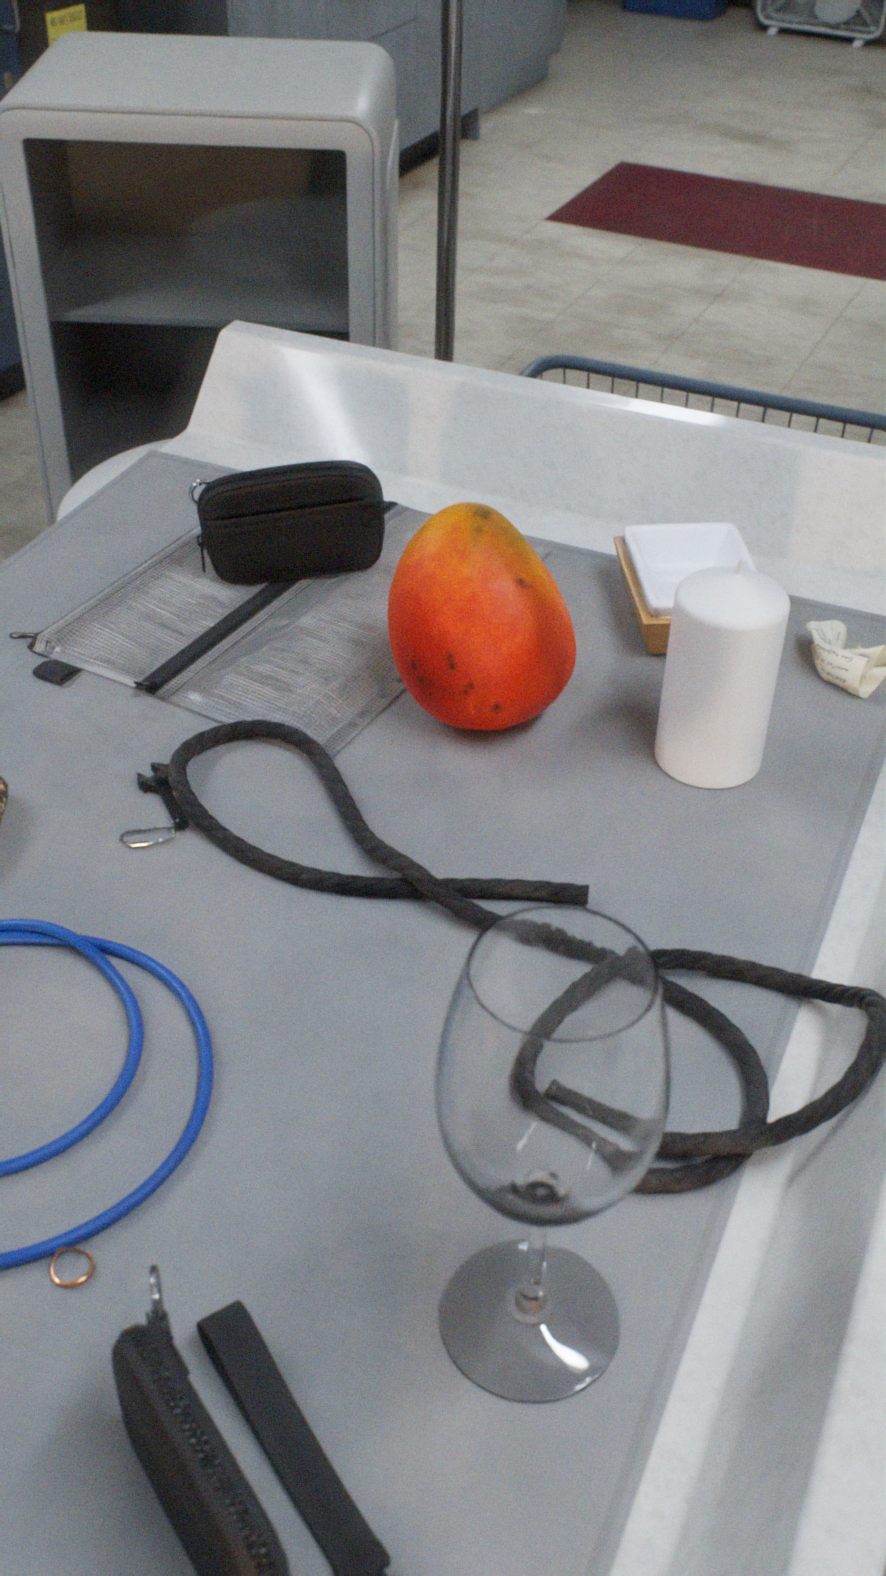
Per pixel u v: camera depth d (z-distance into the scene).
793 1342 0.648
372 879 0.912
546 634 0.987
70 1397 0.668
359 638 1.114
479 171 4.682
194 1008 0.835
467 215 4.375
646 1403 0.672
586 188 4.582
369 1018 0.842
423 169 4.684
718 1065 0.822
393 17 4.226
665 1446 0.658
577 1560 0.619
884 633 1.158
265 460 1.354
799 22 6.120
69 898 0.911
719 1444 0.647
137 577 1.175
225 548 1.156
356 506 1.147
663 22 6.187
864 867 0.951
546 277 4.019
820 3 5.951
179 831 0.961
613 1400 0.672
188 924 0.896
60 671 1.083
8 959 0.871
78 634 1.129
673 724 0.992
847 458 1.211
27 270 2.188
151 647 1.120
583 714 1.068
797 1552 0.545
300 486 1.129
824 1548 0.546
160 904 0.909
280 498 1.133
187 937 0.888
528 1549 0.622
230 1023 0.837
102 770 1.007
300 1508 0.629
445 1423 0.662
